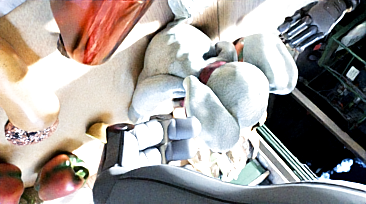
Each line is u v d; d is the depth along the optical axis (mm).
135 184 68
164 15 391
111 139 108
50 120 326
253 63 384
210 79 350
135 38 390
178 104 435
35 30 294
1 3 256
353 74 3021
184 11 365
